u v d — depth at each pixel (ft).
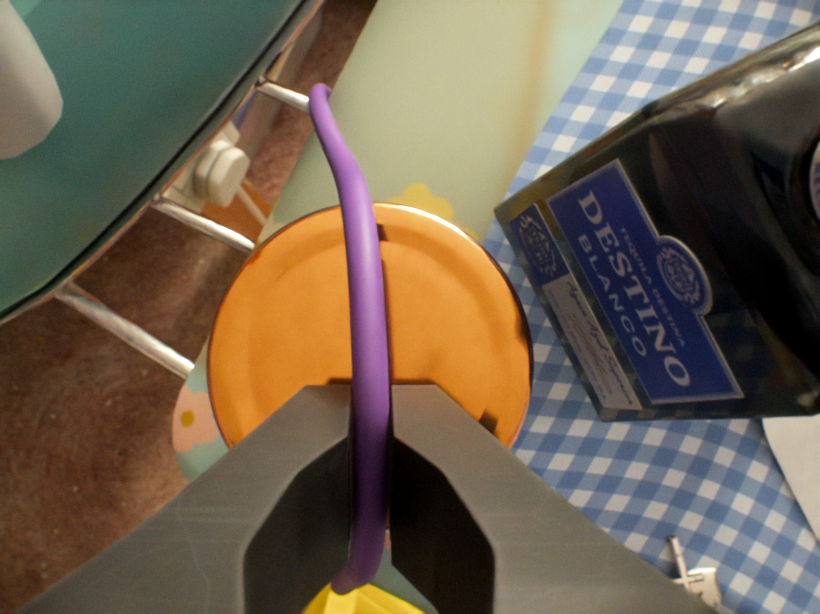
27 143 0.628
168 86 0.724
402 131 0.793
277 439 0.375
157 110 0.734
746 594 0.749
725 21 0.798
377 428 0.414
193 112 0.783
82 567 0.274
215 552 0.285
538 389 0.768
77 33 0.626
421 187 0.788
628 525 0.756
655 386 0.557
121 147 0.729
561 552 0.289
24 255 0.737
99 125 0.689
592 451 0.762
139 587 0.264
